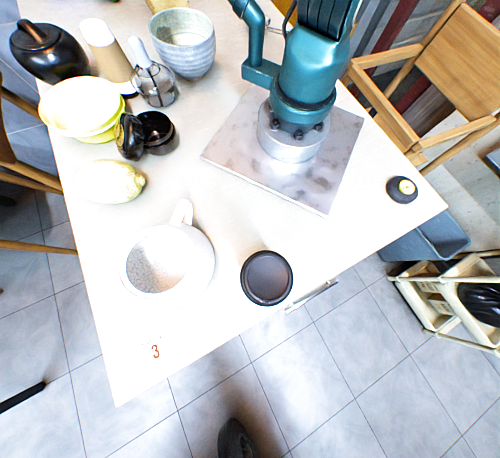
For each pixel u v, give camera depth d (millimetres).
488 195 698
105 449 748
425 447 826
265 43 482
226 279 289
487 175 677
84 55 348
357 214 343
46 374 809
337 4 170
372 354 927
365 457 800
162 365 249
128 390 238
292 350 907
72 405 783
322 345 924
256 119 383
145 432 773
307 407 840
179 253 290
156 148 317
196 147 363
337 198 350
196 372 851
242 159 349
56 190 960
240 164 346
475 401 896
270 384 857
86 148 345
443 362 939
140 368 245
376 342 946
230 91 418
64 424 763
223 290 284
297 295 290
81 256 285
